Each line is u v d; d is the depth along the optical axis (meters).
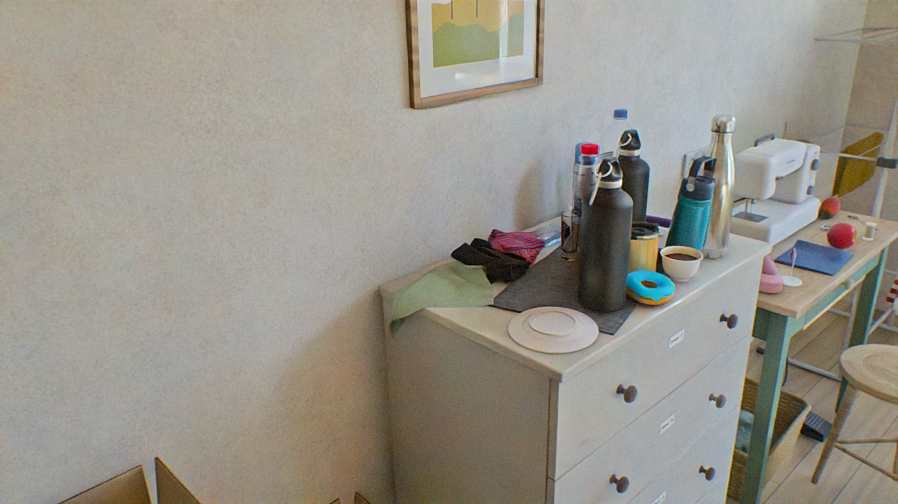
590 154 1.557
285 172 1.226
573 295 1.348
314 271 1.325
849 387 2.036
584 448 1.238
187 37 1.049
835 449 2.349
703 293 1.390
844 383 2.484
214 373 1.232
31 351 1.011
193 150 1.101
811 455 2.324
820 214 2.321
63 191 0.985
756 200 2.265
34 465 1.056
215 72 1.093
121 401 1.125
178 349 1.171
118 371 1.109
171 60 1.042
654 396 1.384
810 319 1.931
